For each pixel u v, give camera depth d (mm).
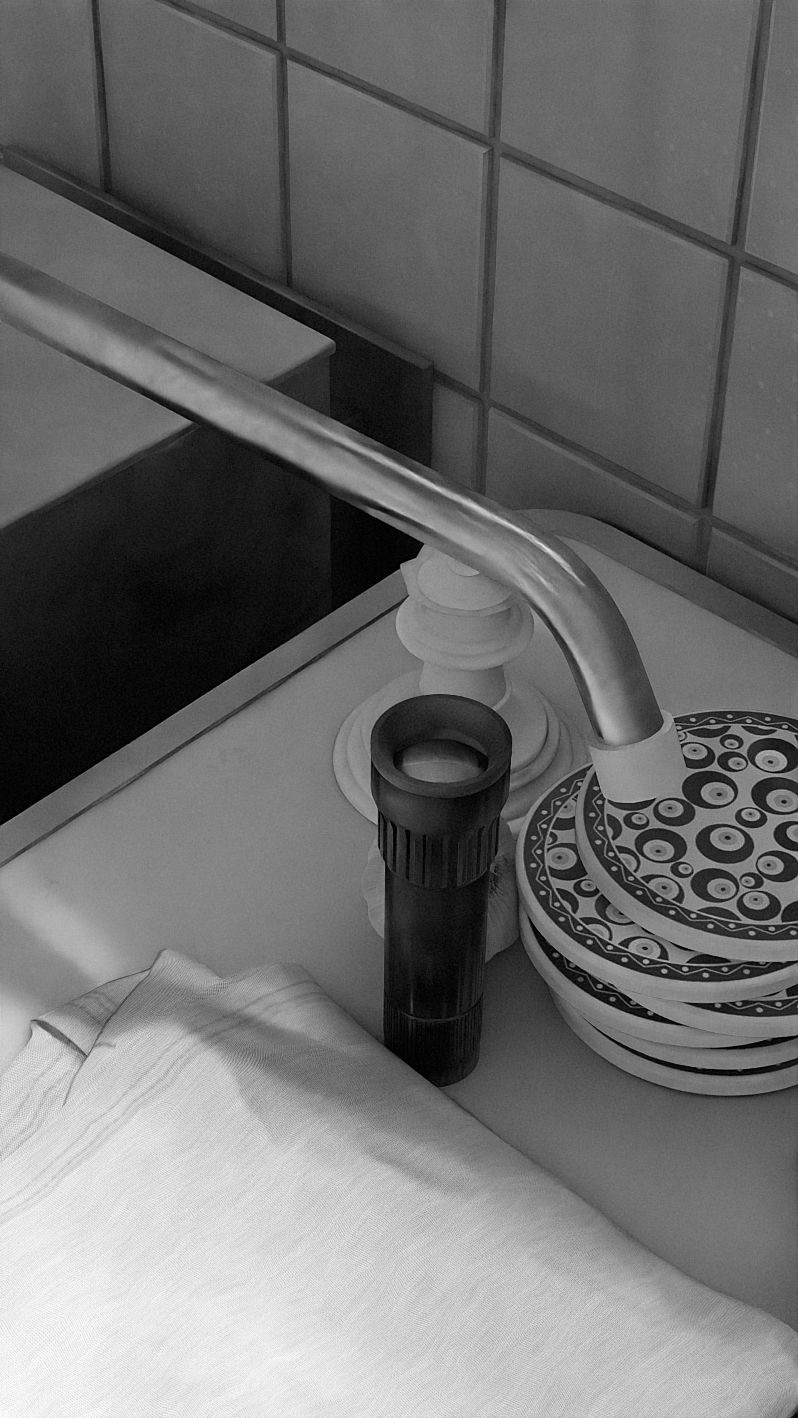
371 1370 604
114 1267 626
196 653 946
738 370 840
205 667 955
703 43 783
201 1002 699
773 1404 594
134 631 911
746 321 826
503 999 732
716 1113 700
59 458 857
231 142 974
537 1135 693
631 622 869
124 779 801
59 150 1060
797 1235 668
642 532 914
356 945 749
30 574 853
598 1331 606
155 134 1007
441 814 629
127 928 753
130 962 742
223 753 814
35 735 897
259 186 975
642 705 618
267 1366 597
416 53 877
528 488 948
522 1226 633
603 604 612
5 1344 608
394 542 1016
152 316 928
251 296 1004
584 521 911
